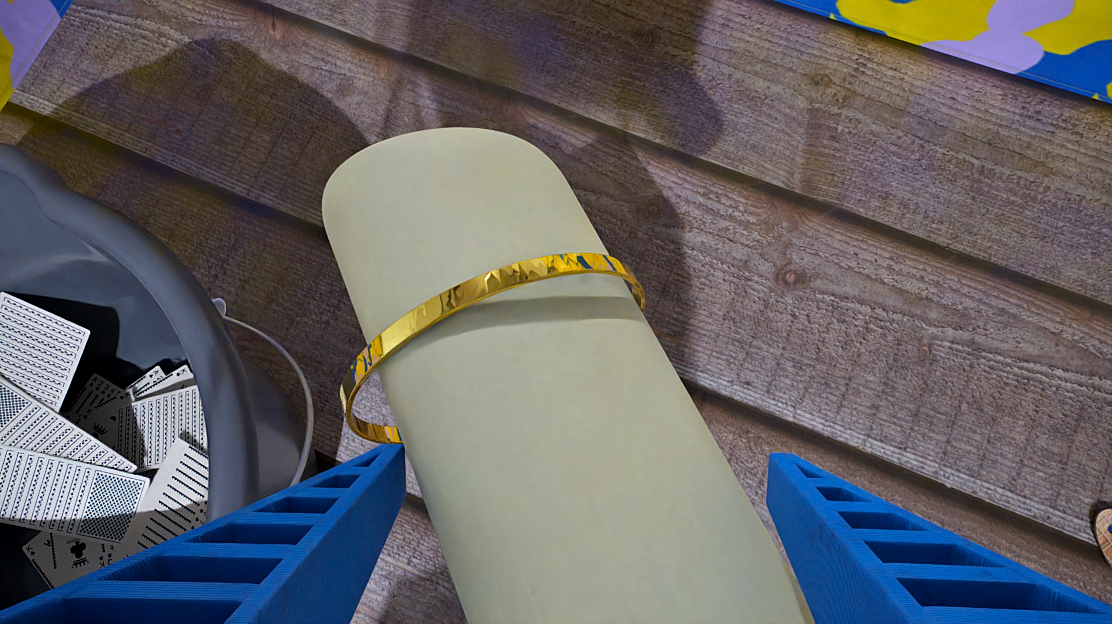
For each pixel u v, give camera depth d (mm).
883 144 594
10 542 542
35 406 487
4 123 651
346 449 559
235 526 93
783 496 114
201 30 663
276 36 656
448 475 111
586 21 640
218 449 319
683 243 584
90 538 515
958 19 572
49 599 74
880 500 102
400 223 129
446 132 143
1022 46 572
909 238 573
